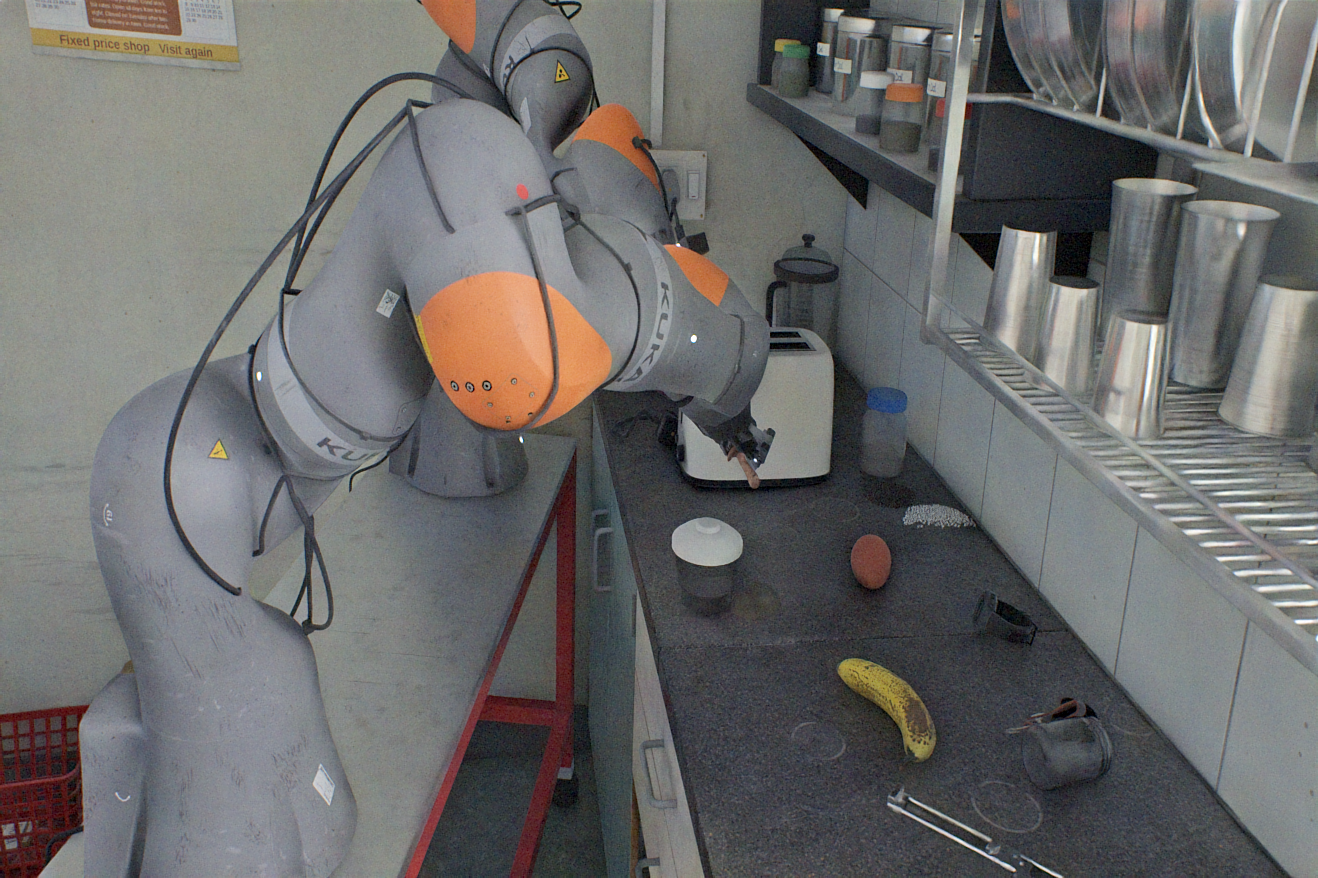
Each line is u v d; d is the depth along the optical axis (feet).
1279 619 2.401
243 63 7.134
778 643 4.837
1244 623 3.967
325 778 4.061
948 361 6.322
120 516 3.449
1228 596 2.537
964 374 6.116
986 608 4.896
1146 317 3.248
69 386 7.522
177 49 7.046
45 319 7.381
